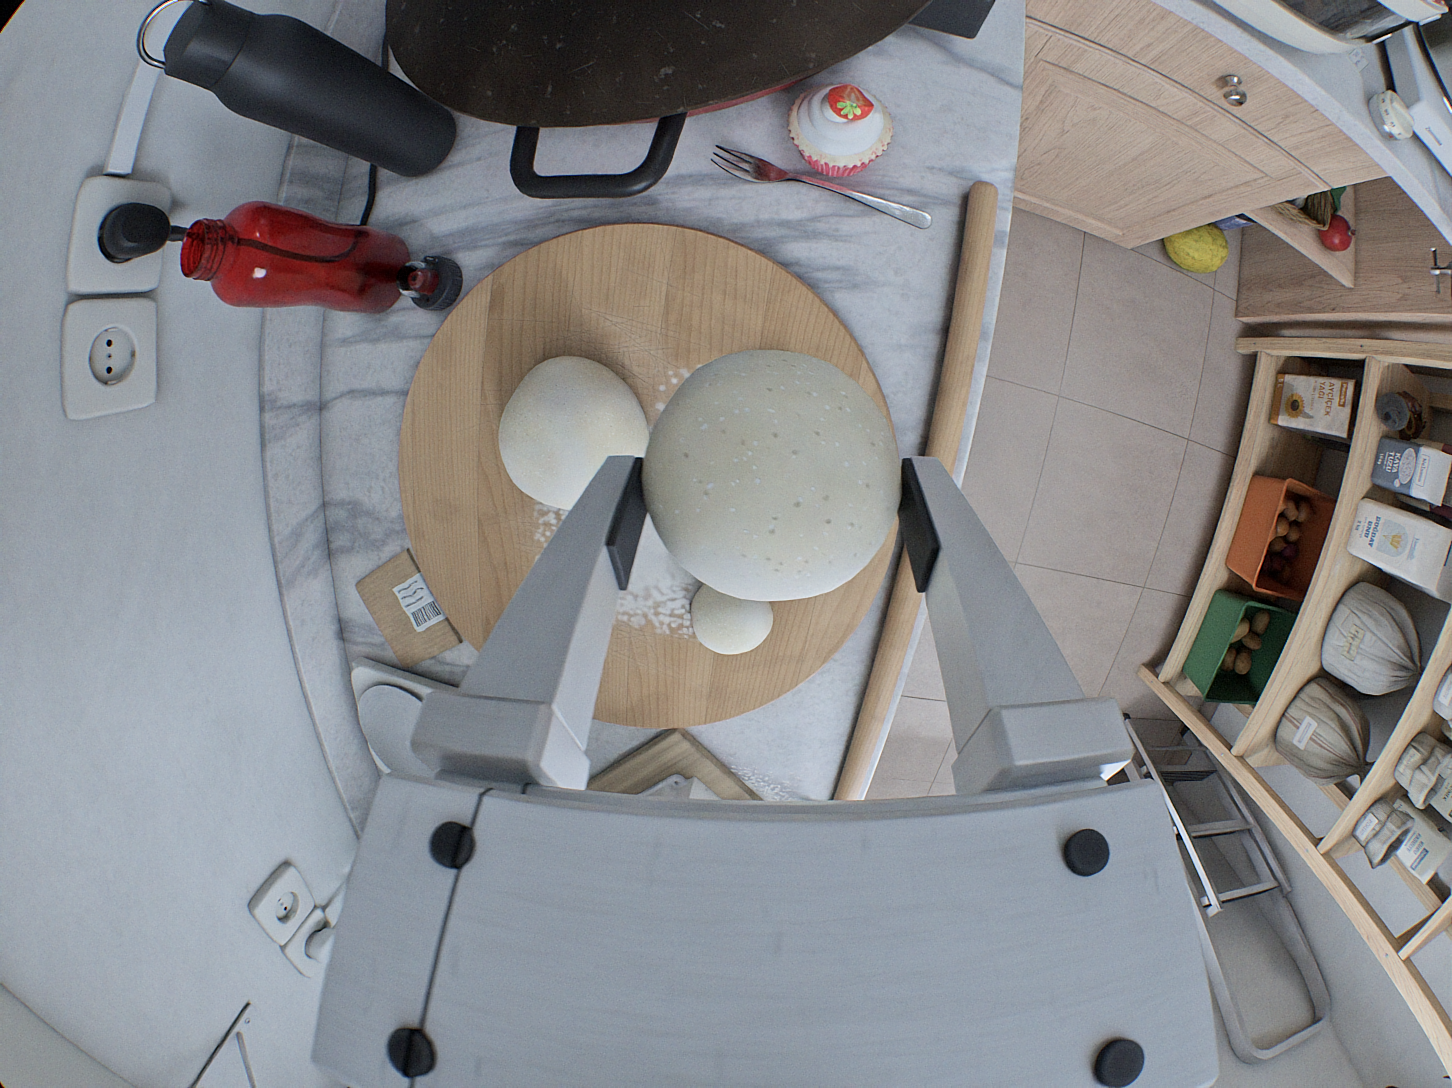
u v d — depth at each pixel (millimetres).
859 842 54
